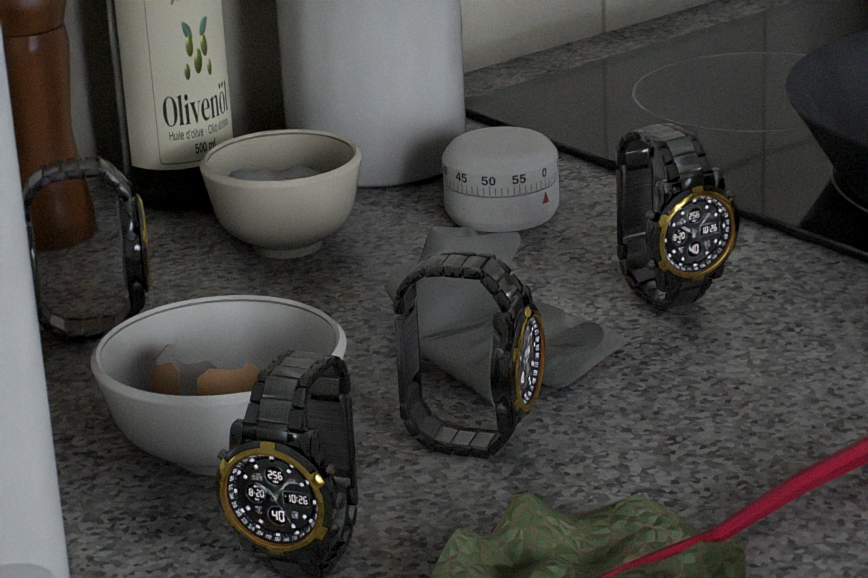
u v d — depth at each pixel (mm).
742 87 1427
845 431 1012
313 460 876
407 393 1005
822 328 1111
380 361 1101
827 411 1031
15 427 605
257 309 1051
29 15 1203
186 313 1050
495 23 1506
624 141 1133
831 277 1167
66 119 1241
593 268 1193
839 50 1334
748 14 1587
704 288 1132
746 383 1060
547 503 965
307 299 1174
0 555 614
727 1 1618
